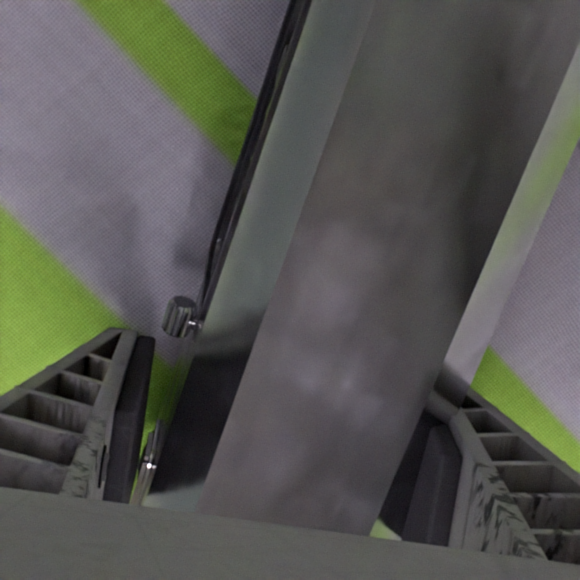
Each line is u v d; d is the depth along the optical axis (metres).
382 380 0.157
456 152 0.145
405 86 0.142
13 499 0.063
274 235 0.151
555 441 0.191
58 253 0.181
